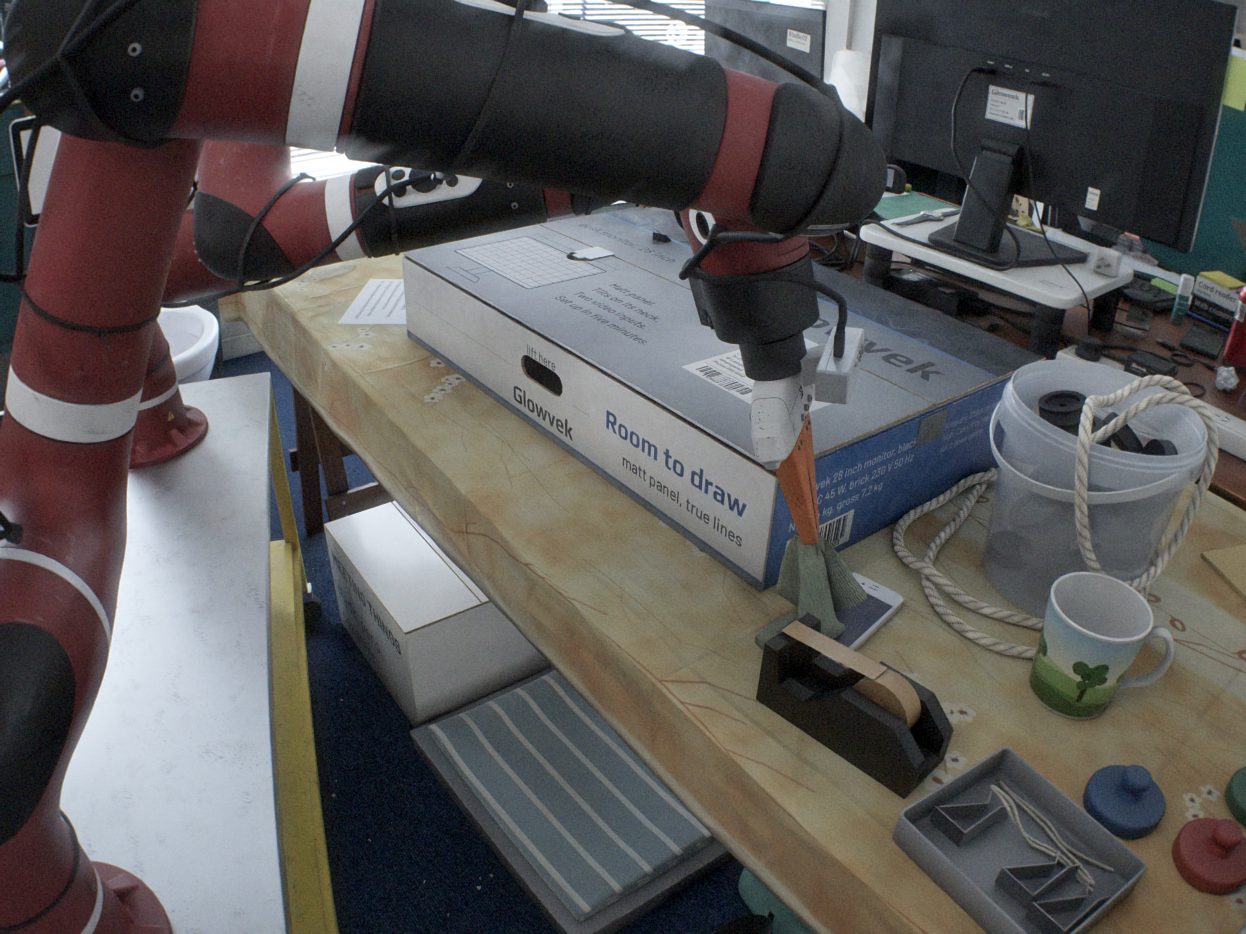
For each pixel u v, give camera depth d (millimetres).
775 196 489
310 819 1240
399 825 1502
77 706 519
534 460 1077
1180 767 686
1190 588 900
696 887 1425
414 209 869
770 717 742
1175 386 820
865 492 923
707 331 1073
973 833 626
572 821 1466
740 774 698
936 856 594
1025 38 1321
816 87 512
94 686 545
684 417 894
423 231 886
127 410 615
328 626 1930
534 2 427
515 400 1158
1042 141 1342
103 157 517
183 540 1190
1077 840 624
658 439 939
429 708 1660
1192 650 814
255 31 365
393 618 1577
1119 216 1280
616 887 1354
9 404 576
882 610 849
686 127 449
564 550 928
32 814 493
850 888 617
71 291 539
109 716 905
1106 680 706
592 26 436
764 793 677
